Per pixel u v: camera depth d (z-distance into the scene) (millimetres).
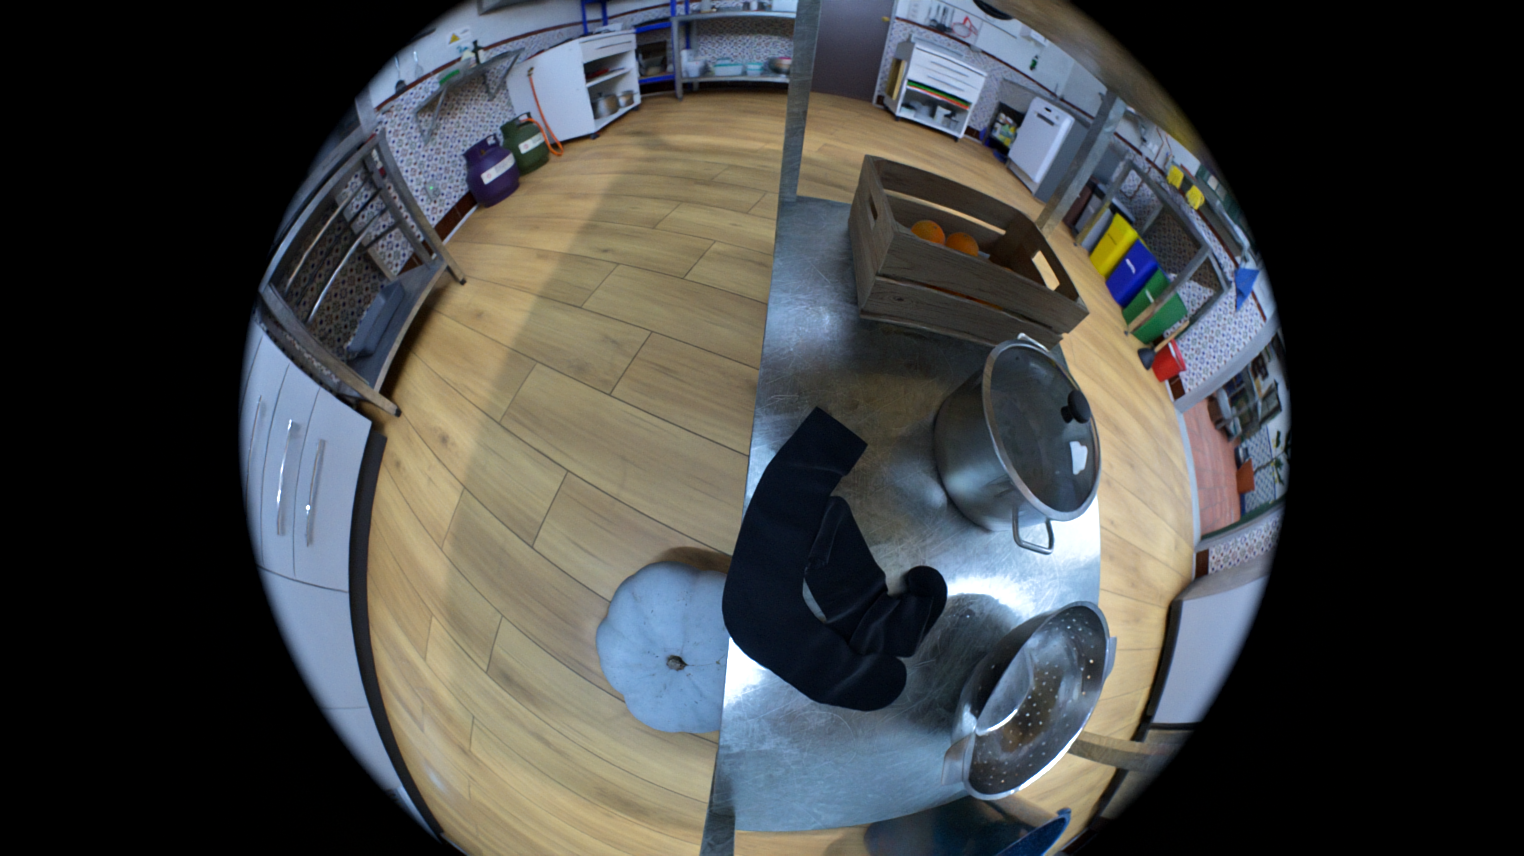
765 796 232
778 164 1106
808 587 348
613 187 1019
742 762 257
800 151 501
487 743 311
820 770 252
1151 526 582
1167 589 468
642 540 563
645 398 669
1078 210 1178
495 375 676
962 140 1767
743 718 284
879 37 1190
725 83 1809
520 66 601
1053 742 164
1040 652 283
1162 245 665
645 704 349
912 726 276
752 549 360
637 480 604
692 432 646
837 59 1520
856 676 302
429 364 684
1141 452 696
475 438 610
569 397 662
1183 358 716
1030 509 275
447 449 592
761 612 334
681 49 1410
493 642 441
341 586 242
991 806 186
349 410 371
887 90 1555
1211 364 467
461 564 495
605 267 820
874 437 422
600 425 641
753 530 369
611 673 370
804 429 419
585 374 685
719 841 155
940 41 995
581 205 971
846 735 275
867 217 454
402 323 566
